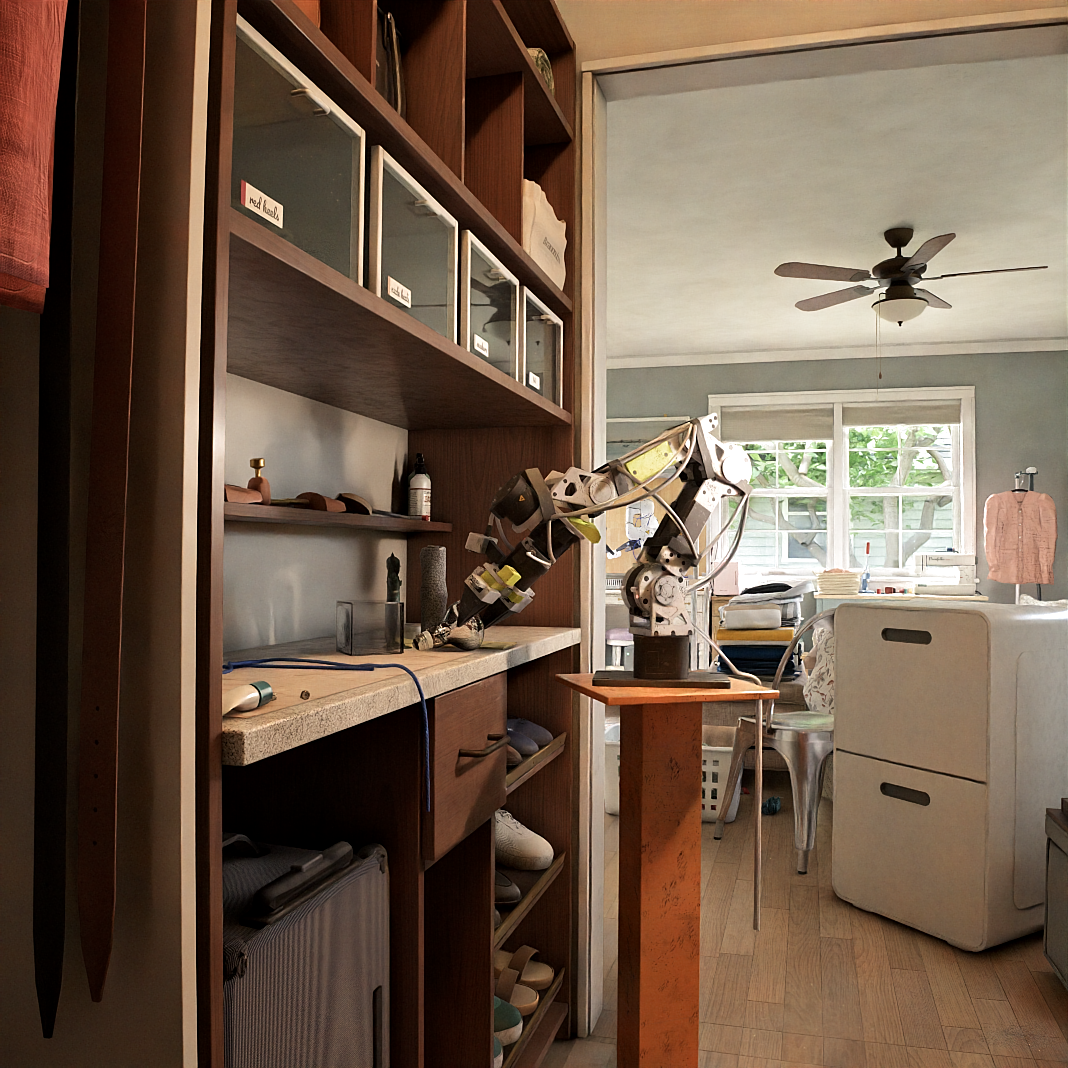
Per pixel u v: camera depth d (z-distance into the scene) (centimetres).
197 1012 76.5
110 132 71.2
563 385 197.6
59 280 71.5
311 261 92.9
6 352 77.7
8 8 58.8
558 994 195.2
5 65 58.7
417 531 202.0
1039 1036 193.0
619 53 199.3
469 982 147.7
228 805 127.1
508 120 169.3
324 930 102.0
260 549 150.8
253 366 137.2
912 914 250.9
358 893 110.0
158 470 73.3
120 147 70.9
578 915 196.2
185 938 72.4
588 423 197.7
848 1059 185.8
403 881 119.9
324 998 101.8
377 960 114.8
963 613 240.4
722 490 151.7
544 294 184.1
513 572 137.9
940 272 522.1
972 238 464.8
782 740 312.6
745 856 317.7
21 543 76.8
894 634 260.2
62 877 71.0
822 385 718.7
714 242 478.8
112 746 69.1
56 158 71.7
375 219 111.0
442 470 204.5
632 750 148.0
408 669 113.0
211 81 77.9
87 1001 74.3
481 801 136.7
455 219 142.9
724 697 138.6
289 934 95.0
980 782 235.6
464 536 202.8
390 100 133.7
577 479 141.3
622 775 152.2
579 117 201.4
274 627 154.8
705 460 149.2
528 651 158.5
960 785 239.1
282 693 98.3
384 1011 116.5
